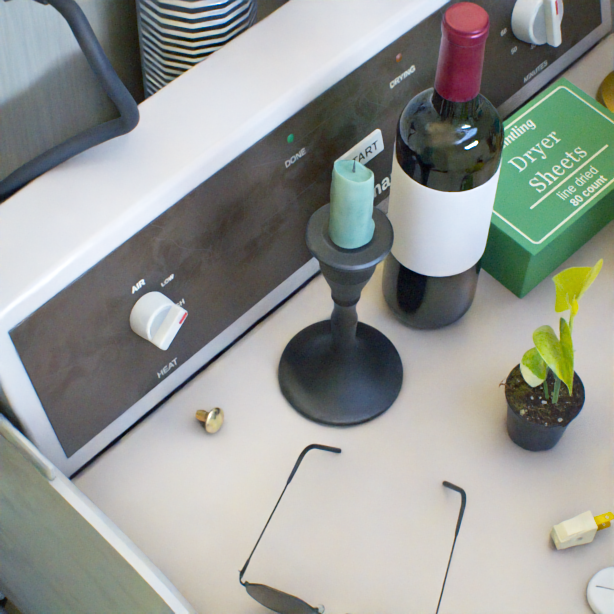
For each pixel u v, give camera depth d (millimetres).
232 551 1014
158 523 1025
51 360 978
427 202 985
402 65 1116
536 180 1132
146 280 1013
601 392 1095
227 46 1067
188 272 1042
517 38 1213
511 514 1035
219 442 1064
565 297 963
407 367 1105
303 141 1071
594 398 1092
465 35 877
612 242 1178
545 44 1249
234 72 1052
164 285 1029
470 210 993
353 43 1072
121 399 1048
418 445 1066
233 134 1019
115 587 1008
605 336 1125
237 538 1020
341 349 1055
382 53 1092
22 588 1240
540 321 1132
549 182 1132
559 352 961
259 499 1038
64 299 962
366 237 941
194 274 1047
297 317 1129
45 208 977
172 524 1025
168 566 1006
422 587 1001
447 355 1112
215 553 1013
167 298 1021
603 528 1022
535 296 1145
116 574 985
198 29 1111
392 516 1033
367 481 1048
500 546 1020
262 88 1043
